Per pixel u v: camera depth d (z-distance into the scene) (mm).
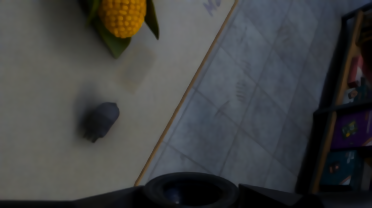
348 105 1705
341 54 2253
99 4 218
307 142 1819
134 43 272
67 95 229
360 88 1786
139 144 269
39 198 212
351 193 74
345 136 1646
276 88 1631
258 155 1483
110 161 249
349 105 1699
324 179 1560
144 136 273
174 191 131
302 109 1805
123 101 261
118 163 254
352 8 2467
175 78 302
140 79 274
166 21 299
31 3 217
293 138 1714
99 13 226
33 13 217
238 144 1387
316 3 2028
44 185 214
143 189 119
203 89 1259
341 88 1845
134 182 263
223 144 1319
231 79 1384
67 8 234
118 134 256
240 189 134
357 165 1516
